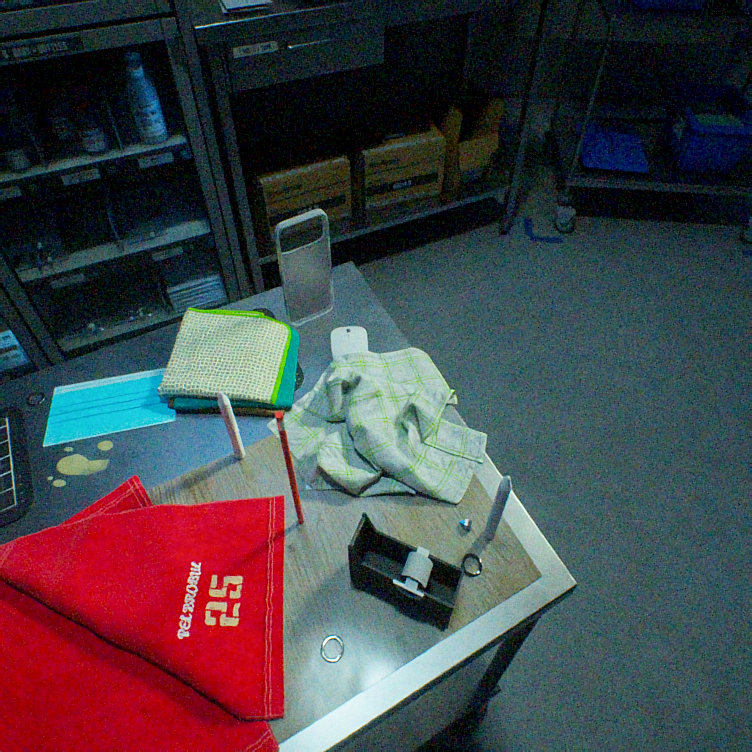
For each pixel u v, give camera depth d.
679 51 3.085
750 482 1.665
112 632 0.529
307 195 1.978
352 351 0.764
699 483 1.663
